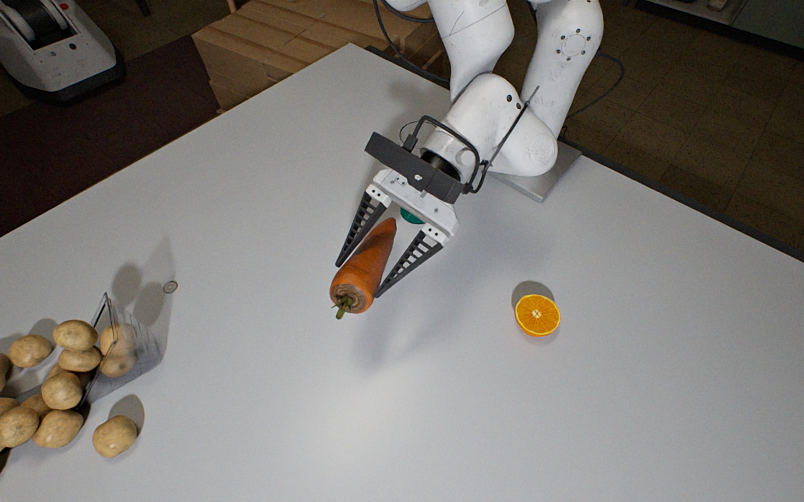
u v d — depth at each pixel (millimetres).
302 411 555
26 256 703
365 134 896
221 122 919
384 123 918
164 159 847
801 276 684
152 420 548
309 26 1716
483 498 496
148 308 646
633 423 547
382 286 478
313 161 845
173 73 2383
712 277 682
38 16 1924
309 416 551
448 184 406
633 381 580
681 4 2682
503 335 620
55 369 544
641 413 555
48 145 2011
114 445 499
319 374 585
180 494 498
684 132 2081
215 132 898
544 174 801
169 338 616
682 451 527
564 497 497
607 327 629
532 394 569
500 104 471
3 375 544
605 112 2177
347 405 560
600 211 767
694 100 2241
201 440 533
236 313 641
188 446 529
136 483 505
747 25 2483
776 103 2227
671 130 2090
